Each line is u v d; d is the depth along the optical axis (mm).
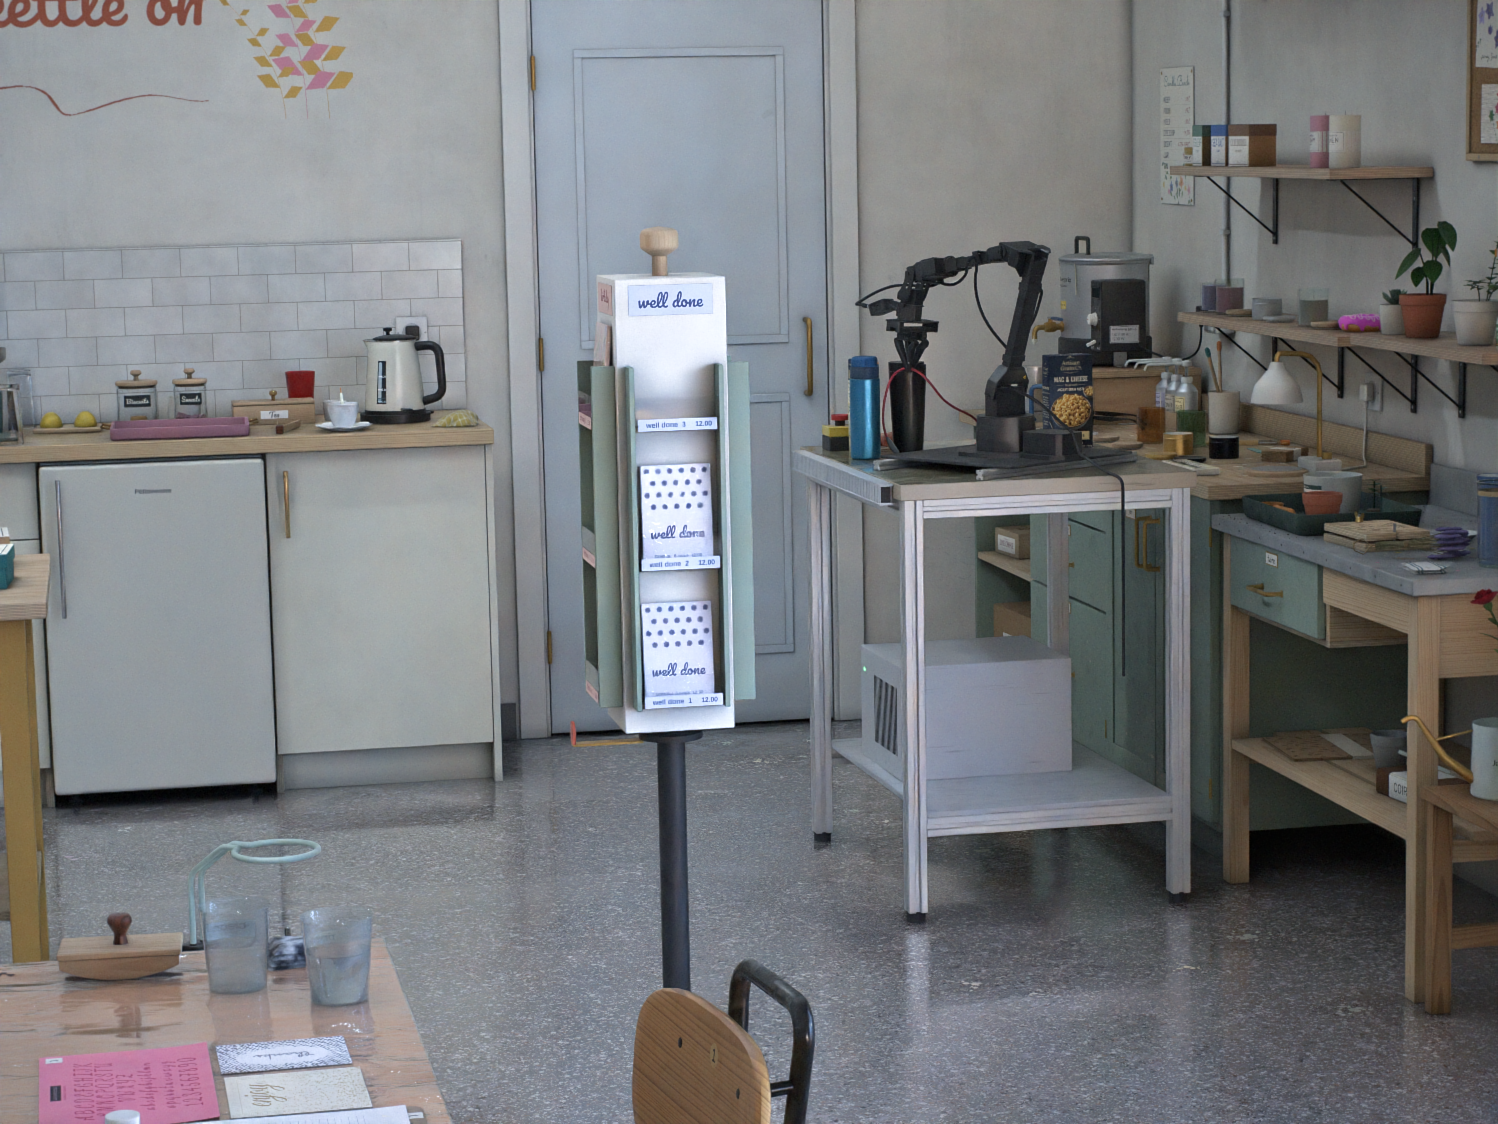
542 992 6074
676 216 8540
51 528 7716
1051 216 8751
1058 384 7028
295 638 7913
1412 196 6913
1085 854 7132
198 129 8249
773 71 8543
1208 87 8152
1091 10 8697
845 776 8045
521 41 8376
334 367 8394
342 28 8290
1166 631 6625
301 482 7865
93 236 8230
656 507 4749
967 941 6391
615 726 8691
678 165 8523
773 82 8547
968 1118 5250
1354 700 6943
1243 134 7322
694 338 4741
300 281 8346
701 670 4793
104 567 7754
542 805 7769
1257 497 6732
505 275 8463
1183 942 6350
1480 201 6590
